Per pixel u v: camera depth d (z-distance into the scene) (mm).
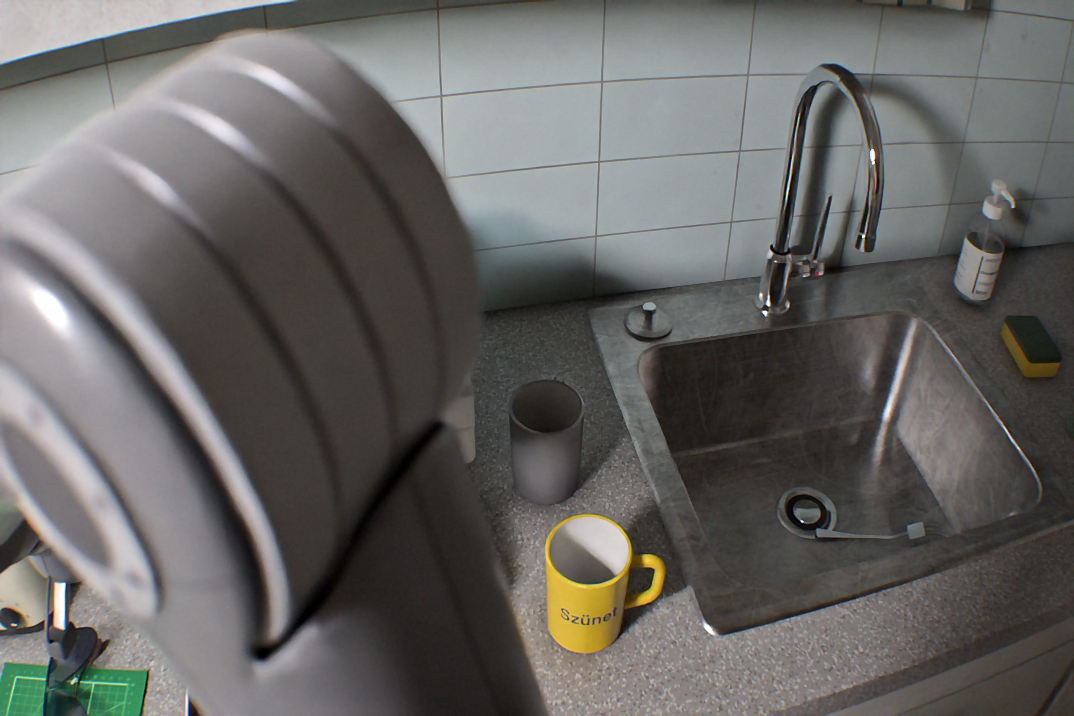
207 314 134
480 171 1079
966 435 1110
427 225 176
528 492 942
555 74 1027
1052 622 840
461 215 186
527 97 1036
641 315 1179
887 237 1279
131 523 139
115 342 127
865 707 900
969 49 1116
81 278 128
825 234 1250
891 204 1245
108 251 128
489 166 1078
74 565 170
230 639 160
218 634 158
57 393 131
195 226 139
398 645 185
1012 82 1162
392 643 184
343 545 174
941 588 851
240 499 138
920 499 1176
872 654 797
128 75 899
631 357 1128
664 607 849
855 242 938
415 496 181
